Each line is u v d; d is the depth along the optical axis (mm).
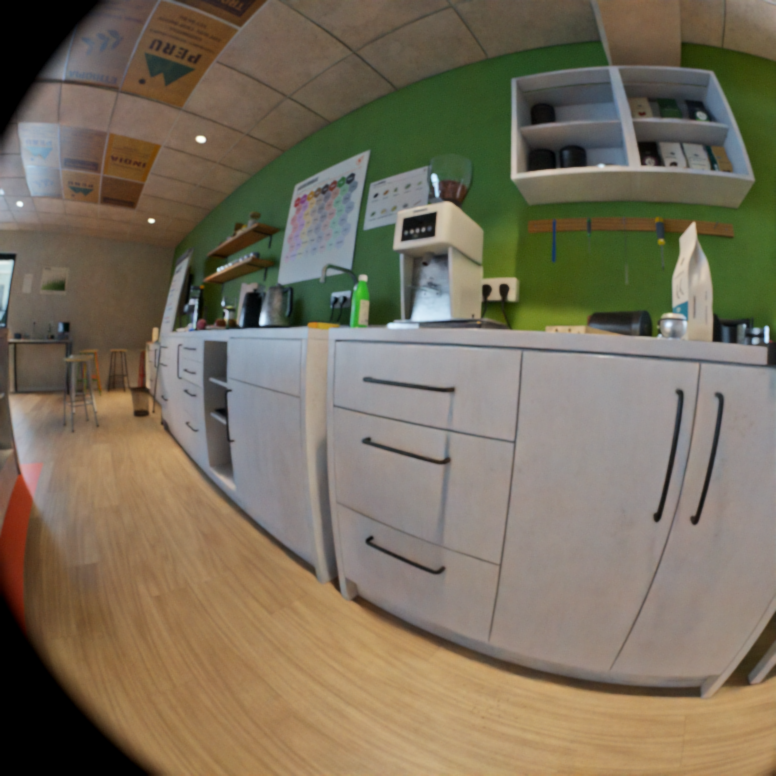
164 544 776
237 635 537
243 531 1089
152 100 849
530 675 578
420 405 681
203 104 1157
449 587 658
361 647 647
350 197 1616
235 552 929
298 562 993
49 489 525
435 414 664
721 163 725
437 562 671
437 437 663
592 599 506
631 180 845
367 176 1570
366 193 1567
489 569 611
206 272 2786
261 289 1866
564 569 537
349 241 1605
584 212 1070
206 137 1533
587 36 924
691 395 444
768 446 370
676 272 604
